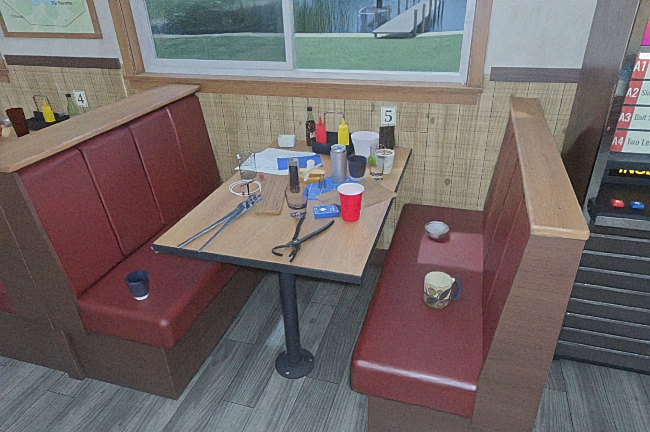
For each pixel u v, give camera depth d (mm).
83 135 1740
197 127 2459
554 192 1177
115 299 1754
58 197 1663
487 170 2216
